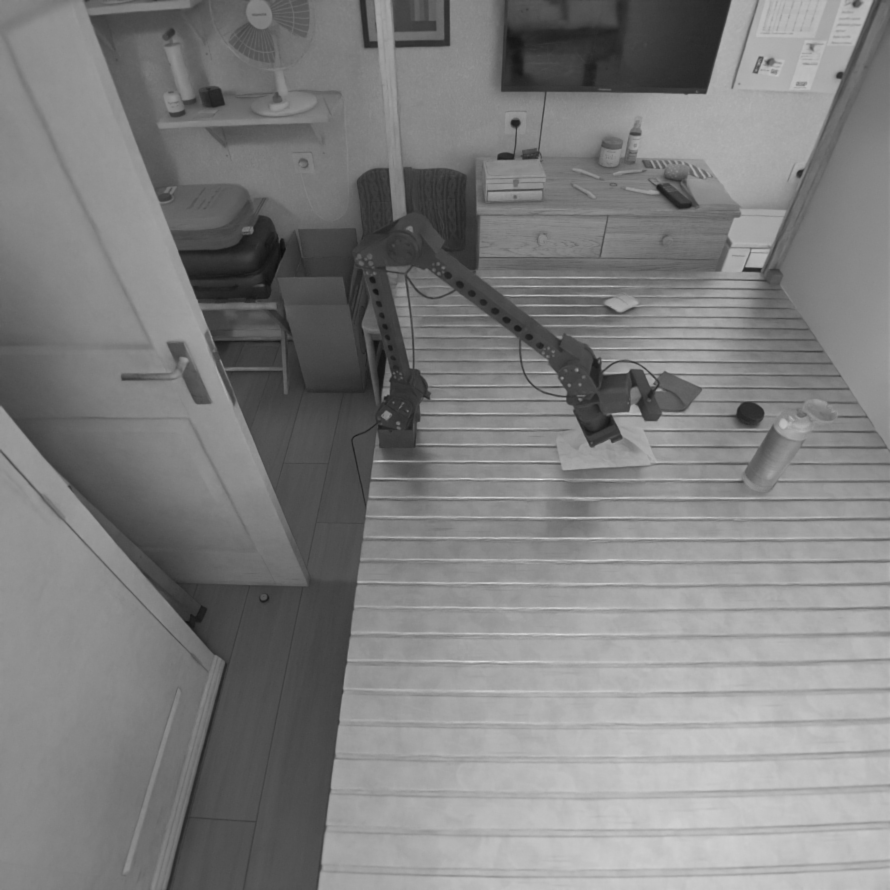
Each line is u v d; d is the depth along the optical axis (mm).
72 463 1478
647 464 1338
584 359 1057
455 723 974
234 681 1754
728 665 1032
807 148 2096
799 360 1586
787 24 1785
